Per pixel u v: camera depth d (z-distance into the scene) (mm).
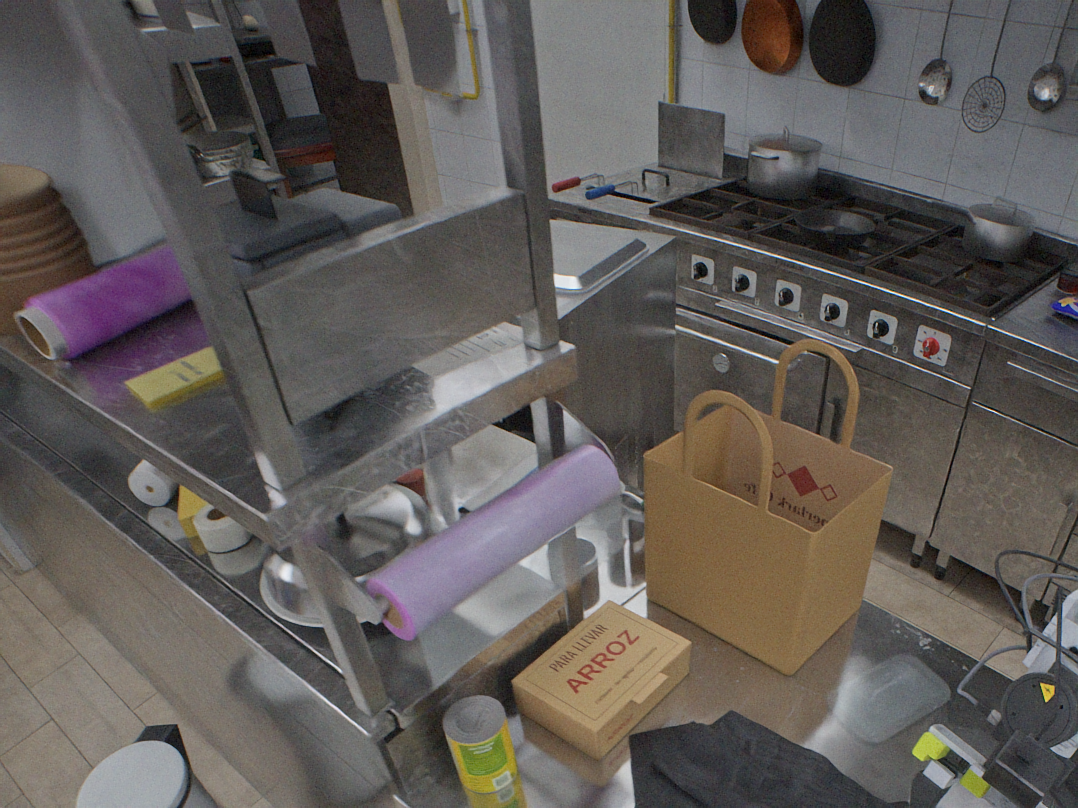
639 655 1073
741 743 1065
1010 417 2008
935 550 2703
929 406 2138
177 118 2623
